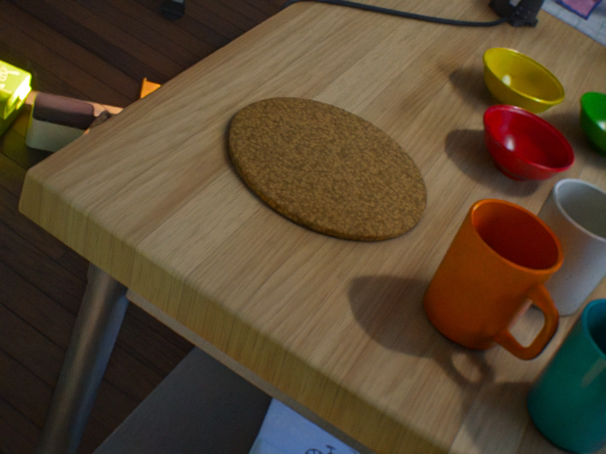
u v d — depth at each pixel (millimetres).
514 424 692
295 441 1386
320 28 1092
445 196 904
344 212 816
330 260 776
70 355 892
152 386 1716
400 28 1162
